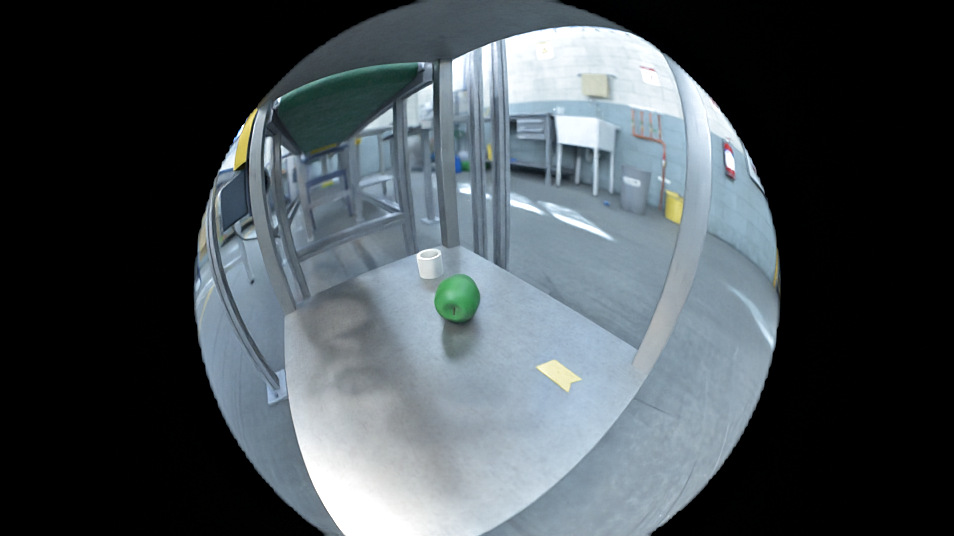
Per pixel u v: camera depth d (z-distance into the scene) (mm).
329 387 288
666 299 245
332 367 321
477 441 242
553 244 1255
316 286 984
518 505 170
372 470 195
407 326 407
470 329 400
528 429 252
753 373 370
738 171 991
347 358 340
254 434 304
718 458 206
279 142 408
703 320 699
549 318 416
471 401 289
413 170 4448
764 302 693
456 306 382
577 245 1248
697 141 133
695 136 132
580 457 212
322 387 286
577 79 2121
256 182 261
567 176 3068
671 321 245
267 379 448
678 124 1448
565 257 1133
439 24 185
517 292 482
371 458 209
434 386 308
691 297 832
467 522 153
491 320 417
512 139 3522
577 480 353
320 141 1071
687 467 269
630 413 468
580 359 337
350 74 316
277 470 249
